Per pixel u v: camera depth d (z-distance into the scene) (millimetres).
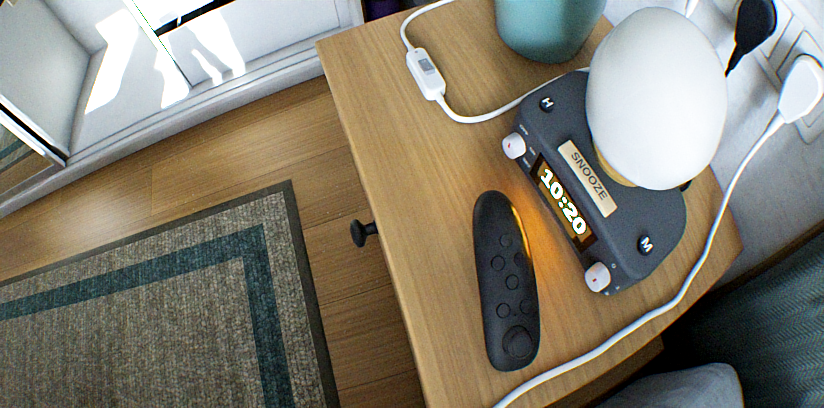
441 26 392
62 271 1088
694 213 202
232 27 1005
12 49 1033
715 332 169
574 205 218
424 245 288
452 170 310
